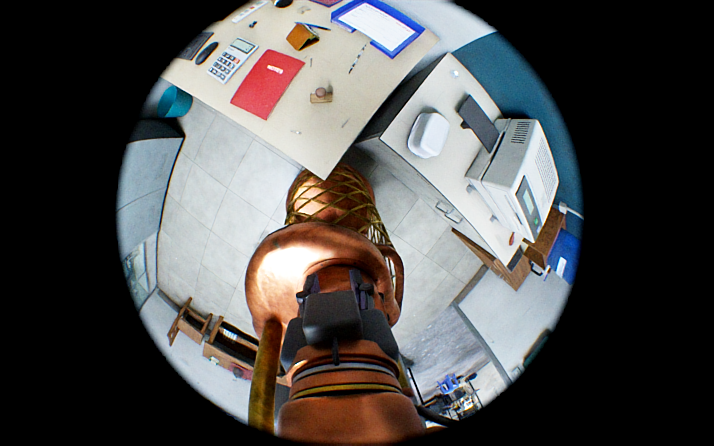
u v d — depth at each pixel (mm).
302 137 518
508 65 309
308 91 478
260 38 386
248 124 482
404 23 401
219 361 1195
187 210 1213
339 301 110
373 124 924
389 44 428
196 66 364
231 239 1335
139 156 547
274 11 343
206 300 1481
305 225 397
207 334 1522
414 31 414
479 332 1292
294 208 1111
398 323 1806
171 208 1179
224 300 1498
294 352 90
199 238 1295
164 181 993
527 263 1067
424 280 1662
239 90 433
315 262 375
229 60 384
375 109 516
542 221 470
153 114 712
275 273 376
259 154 1189
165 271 1333
